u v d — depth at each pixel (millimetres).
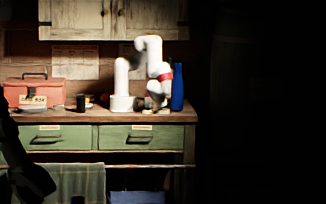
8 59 5575
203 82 5628
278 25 4988
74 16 5260
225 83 5135
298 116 5151
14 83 5282
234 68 5079
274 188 5012
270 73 5021
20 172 2818
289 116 5108
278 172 5145
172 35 5286
